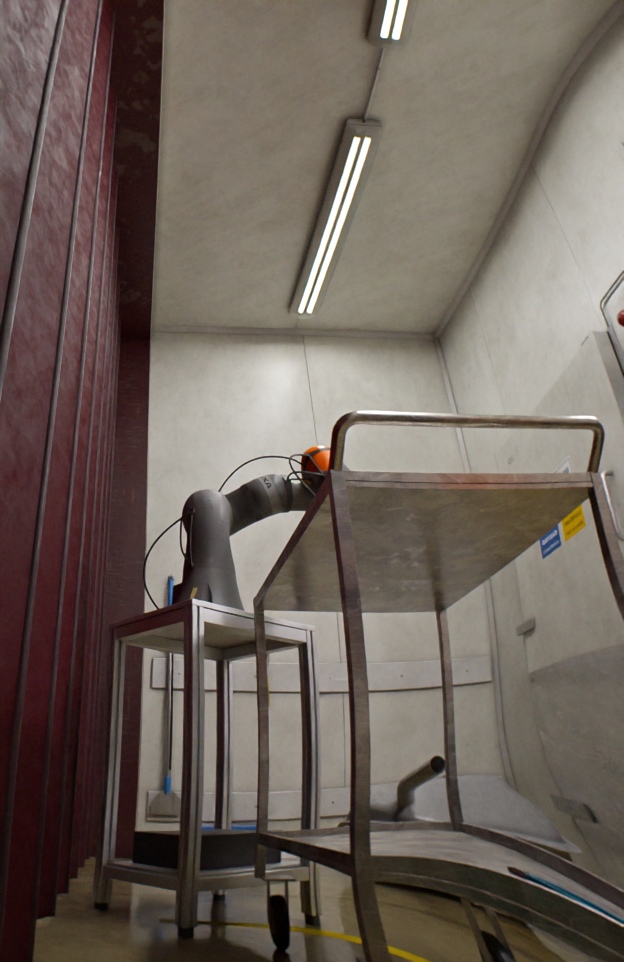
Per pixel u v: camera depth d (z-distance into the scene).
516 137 3.299
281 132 3.482
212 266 4.376
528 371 3.521
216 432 4.477
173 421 4.535
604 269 2.730
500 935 1.366
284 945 1.324
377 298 4.537
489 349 4.013
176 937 1.366
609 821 2.538
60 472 1.606
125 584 3.946
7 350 0.795
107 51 2.634
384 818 2.252
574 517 2.787
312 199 3.850
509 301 3.751
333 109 3.335
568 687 2.664
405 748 3.357
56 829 1.586
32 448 1.161
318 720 1.864
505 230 3.773
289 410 4.547
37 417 1.197
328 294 4.537
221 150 3.607
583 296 2.929
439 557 1.426
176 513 4.178
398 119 3.338
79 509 2.044
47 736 1.336
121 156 3.556
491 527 1.273
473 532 1.297
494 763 3.249
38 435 1.189
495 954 1.337
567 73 2.903
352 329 4.840
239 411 4.558
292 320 4.797
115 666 2.029
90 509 2.507
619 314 2.457
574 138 2.906
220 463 4.352
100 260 2.608
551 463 3.056
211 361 4.790
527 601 3.145
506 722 3.310
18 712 0.970
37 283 1.295
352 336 4.857
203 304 4.707
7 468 1.073
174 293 4.626
